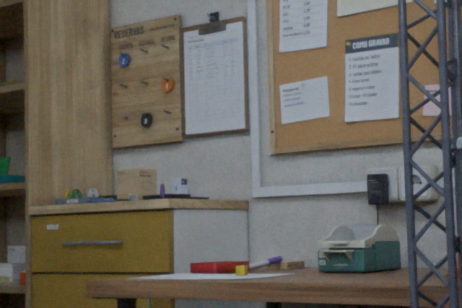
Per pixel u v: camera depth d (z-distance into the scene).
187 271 2.387
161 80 2.799
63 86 2.781
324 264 2.078
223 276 1.998
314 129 2.485
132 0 2.918
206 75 2.708
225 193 2.666
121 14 2.943
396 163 2.353
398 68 2.347
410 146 1.136
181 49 2.790
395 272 2.041
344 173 2.440
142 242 2.393
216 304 2.472
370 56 2.397
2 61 3.231
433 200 2.277
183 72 2.762
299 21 2.529
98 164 2.874
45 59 2.733
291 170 2.537
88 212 2.539
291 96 2.532
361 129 2.402
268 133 2.588
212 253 2.473
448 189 1.094
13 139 3.197
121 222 2.439
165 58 2.794
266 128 2.593
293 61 2.536
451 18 1.229
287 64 2.547
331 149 2.453
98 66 2.904
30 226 2.645
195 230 2.423
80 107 2.830
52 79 2.749
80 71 2.841
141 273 2.416
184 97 2.755
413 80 1.135
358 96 2.409
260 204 2.592
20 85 2.710
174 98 2.766
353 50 2.427
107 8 2.954
